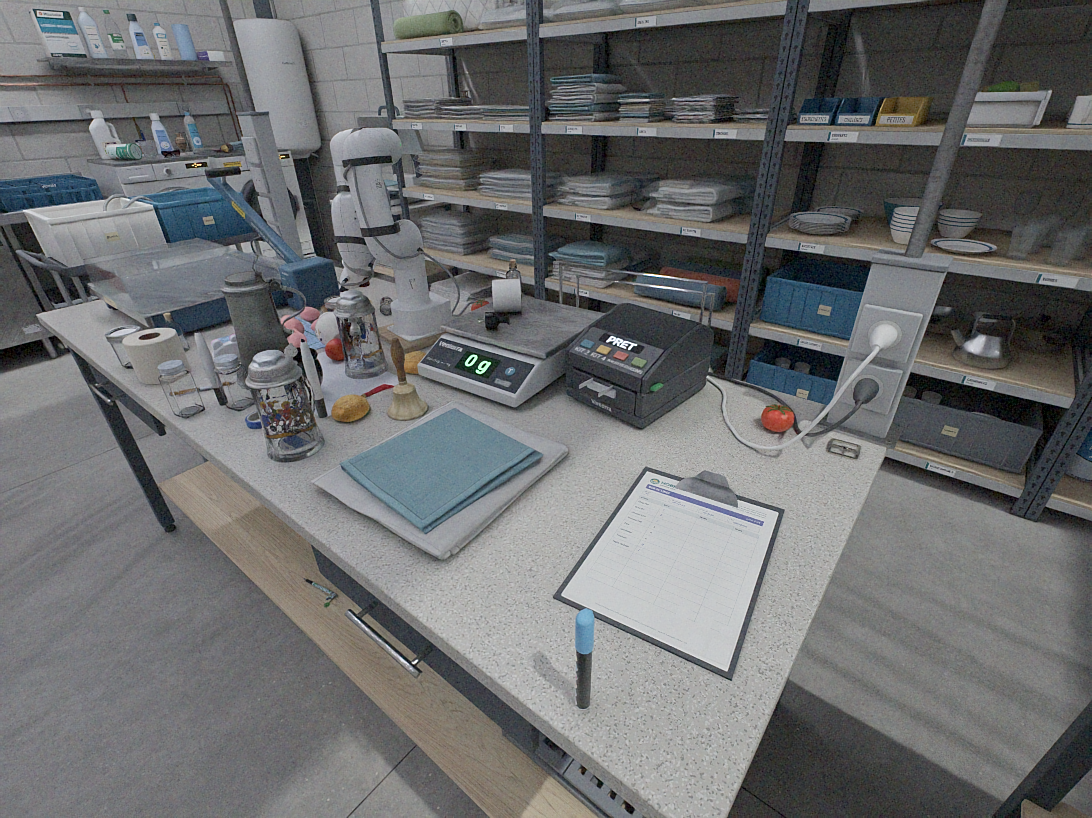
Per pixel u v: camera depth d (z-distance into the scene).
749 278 2.367
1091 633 1.640
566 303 3.878
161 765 1.368
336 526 0.810
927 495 2.204
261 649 1.650
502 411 1.093
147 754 1.392
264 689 1.538
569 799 1.108
